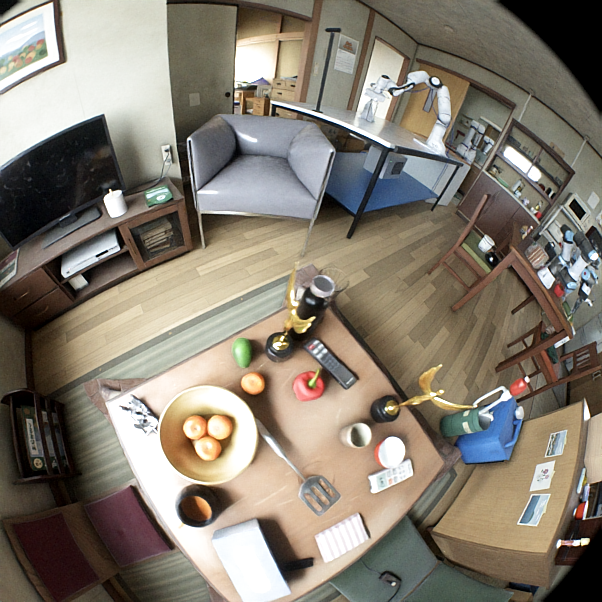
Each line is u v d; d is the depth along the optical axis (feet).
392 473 1.549
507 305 4.799
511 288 5.370
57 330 3.332
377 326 3.895
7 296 2.261
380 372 2.125
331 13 2.531
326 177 3.006
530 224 4.282
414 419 1.871
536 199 3.921
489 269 3.246
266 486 1.549
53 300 3.039
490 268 3.248
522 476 1.205
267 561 1.065
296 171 3.492
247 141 3.786
